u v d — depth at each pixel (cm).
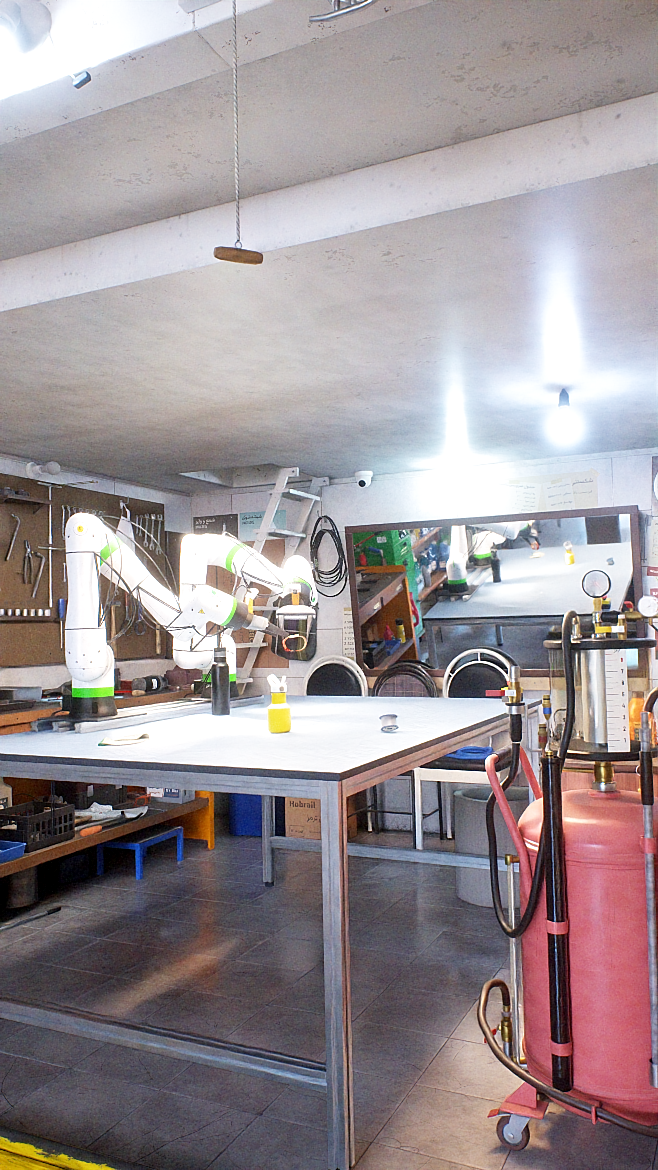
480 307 252.6
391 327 267.9
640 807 198.5
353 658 533.2
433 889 400.8
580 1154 199.6
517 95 175.3
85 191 209.7
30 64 164.7
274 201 211.2
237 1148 204.7
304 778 197.3
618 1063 187.4
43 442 419.4
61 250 238.7
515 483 495.0
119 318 255.0
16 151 191.6
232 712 337.0
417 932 345.4
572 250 215.1
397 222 198.0
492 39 158.2
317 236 206.0
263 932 349.3
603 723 206.0
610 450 470.4
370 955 322.4
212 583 576.2
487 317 261.0
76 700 293.3
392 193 198.4
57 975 310.3
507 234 205.4
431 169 194.6
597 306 253.9
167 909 380.7
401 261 219.3
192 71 160.5
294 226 208.7
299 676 548.3
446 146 193.8
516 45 160.0
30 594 449.0
